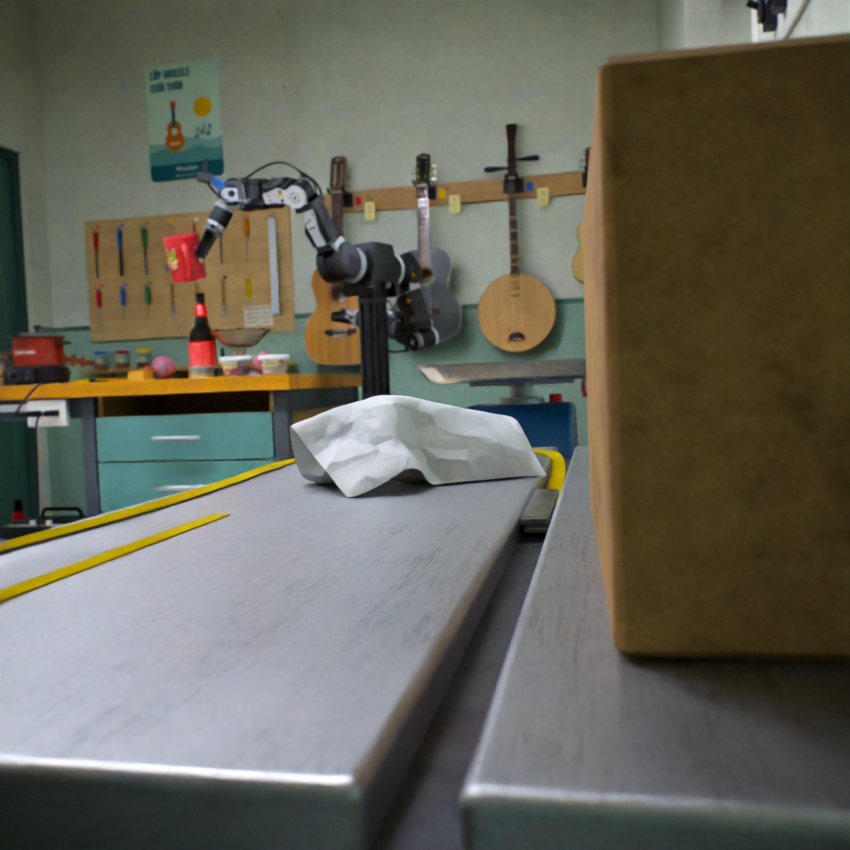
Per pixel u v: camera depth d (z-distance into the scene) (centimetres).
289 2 406.6
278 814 16.4
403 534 42.4
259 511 52.1
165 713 20.0
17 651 25.3
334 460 60.2
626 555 22.3
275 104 410.7
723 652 22.0
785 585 21.6
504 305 384.0
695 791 15.3
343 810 16.1
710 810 14.8
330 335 394.4
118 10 425.1
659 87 21.5
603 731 18.1
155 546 41.7
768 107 21.1
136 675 22.8
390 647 24.3
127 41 425.0
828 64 20.8
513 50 386.1
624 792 15.4
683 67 21.4
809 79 20.9
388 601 29.5
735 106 21.2
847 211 20.9
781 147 21.1
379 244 243.9
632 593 22.3
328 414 63.5
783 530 21.5
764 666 21.6
